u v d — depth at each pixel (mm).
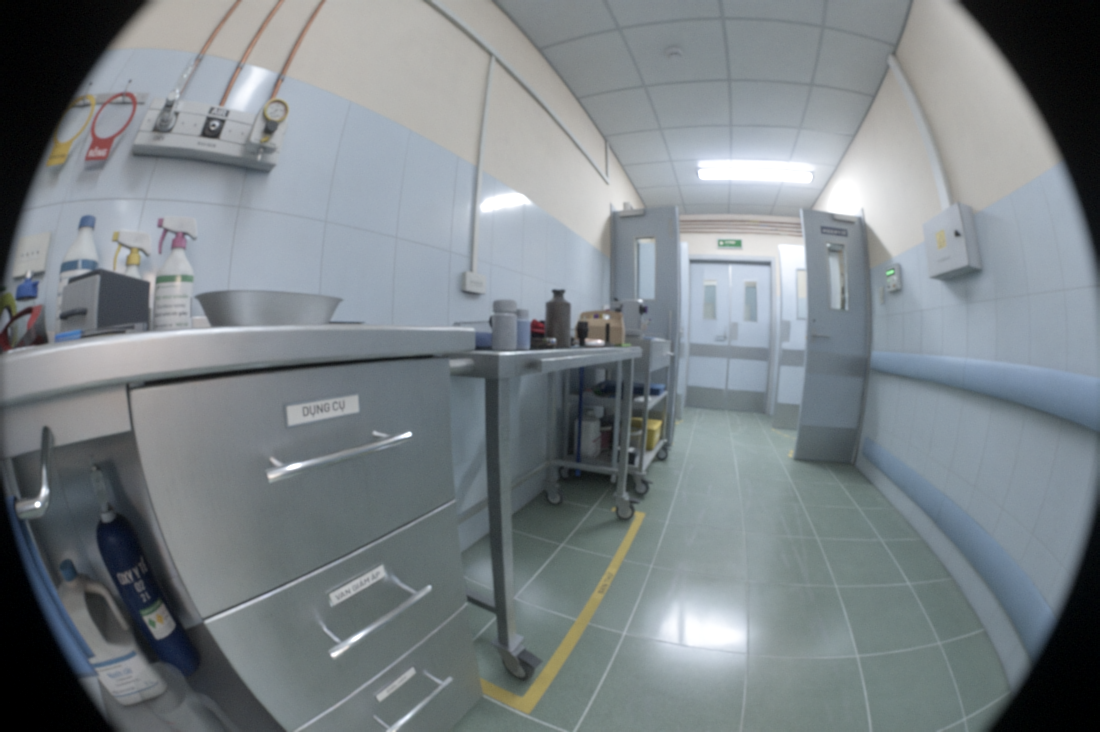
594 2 1014
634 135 2437
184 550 150
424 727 391
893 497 1361
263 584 219
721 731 465
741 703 536
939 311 992
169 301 322
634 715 569
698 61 1379
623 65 1550
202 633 330
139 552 221
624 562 1270
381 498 369
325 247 719
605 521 1616
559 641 854
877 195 1485
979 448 632
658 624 905
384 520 372
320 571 284
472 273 1238
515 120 1382
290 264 639
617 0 981
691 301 4459
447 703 456
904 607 612
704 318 4405
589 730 533
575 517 1659
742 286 4114
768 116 1752
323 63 518
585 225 2276
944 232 754
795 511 1537
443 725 437
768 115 1740
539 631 896
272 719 239
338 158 683
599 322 1430
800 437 2309
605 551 1355
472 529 1383
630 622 927
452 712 466
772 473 2110
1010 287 399
